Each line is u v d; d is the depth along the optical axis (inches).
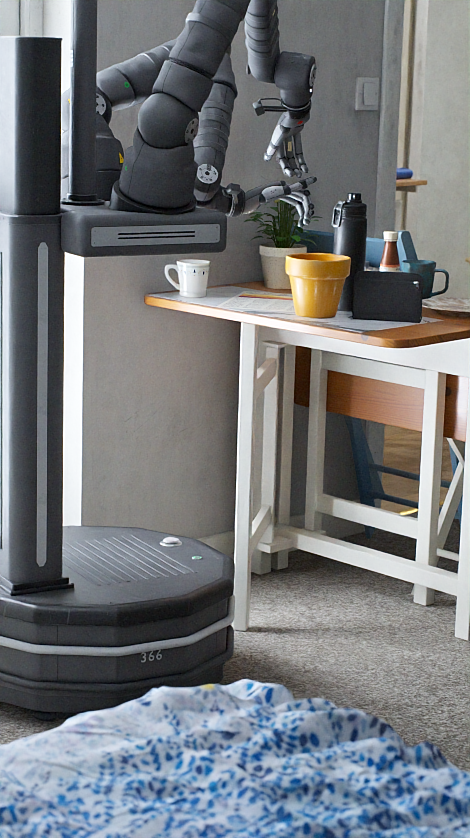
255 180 170.18
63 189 139.59
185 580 138.21
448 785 66.37
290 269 148.02
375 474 187.80
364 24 177.72
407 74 256.82
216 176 141.79
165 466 167.93
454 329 145.01
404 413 166.41
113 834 61.42
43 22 155.99
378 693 142.72
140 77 143.58
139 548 146.64
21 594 133.52
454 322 148.69
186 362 167.63
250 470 153.68
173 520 169.96
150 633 133.15
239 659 149.75
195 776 66.69
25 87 126.96
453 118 300.22
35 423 131.76
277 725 70.84
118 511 164.50
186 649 135.09
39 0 155.32
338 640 155.27
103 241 127.37
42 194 129.03
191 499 171.26
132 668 132.98
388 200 184.19
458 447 168.15
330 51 174.76
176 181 129.12
